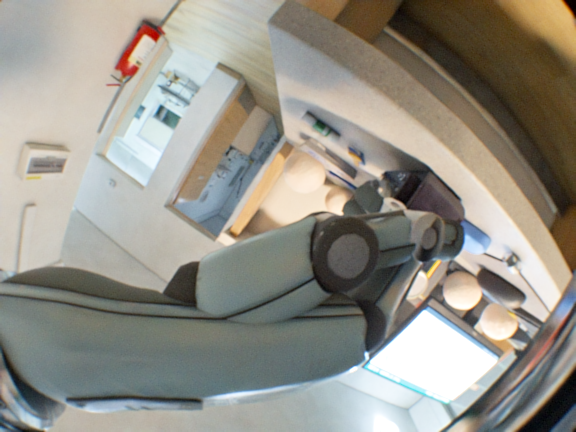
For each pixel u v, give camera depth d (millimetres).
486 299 604
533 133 661
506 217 148
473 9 437
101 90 1230
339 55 133
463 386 676
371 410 3158
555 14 228
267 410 2293
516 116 676
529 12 295
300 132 403
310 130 346
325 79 163
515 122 697
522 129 699
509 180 140
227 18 1437
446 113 135
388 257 70
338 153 371
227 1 1196
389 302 74
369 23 323
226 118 3161
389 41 716
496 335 434
